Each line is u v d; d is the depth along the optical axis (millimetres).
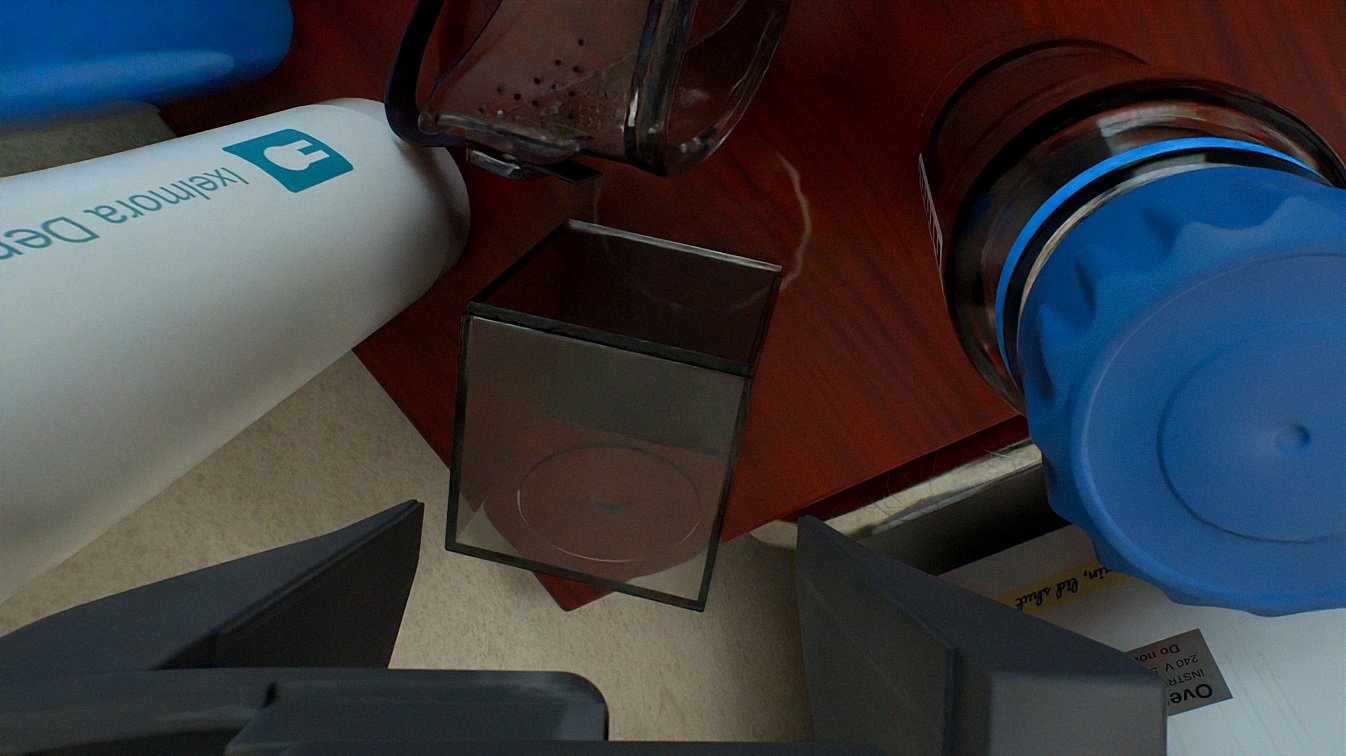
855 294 282
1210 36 240
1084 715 90
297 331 201
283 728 71
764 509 317
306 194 213
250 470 278
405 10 268
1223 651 387
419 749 66
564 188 282
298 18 274
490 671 81
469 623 326
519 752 67
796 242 278
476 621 329
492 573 348
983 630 103
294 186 212
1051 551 500
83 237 161
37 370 142
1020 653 96
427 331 309
